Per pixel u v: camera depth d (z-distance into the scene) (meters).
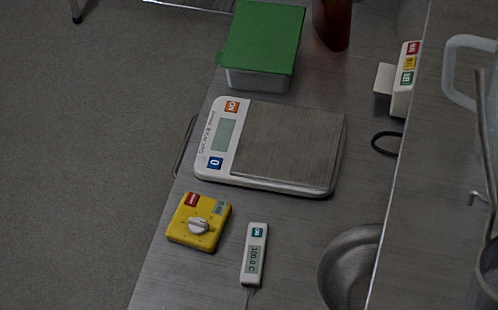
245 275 1.483
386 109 1.691
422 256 0.884
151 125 2.765
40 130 2.764
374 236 1.475
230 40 1.701
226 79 1.739
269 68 1.660
